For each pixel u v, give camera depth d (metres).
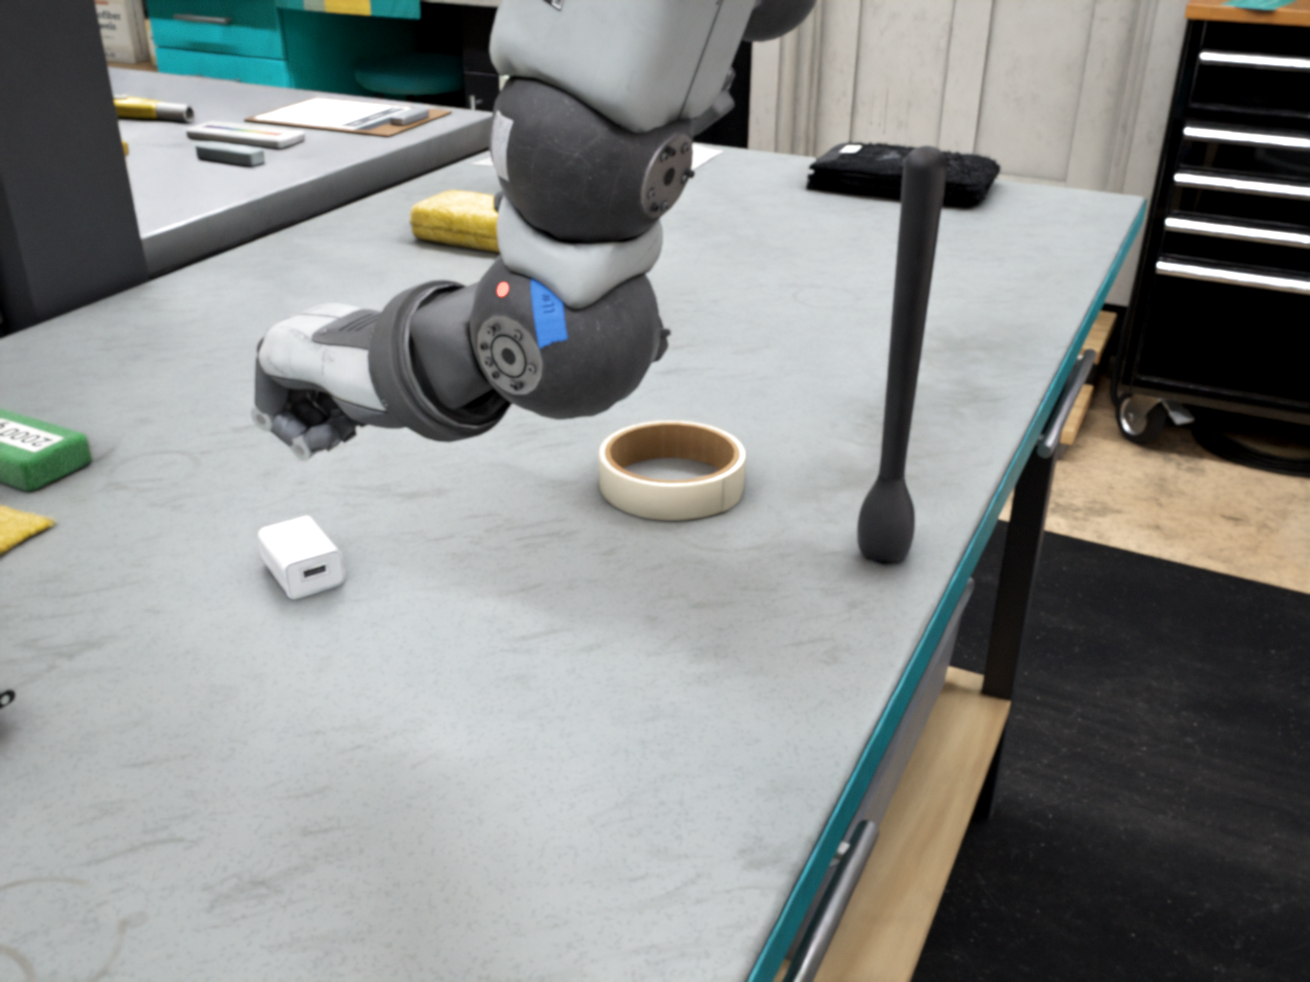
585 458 0.799
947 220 1.280
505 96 0.405
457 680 0.594
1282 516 2.537
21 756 0.543
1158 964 1.536
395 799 0.522
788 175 1.434
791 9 0.690
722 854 0.496
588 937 0.459
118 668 0.599
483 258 1.156
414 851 0.496
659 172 0.404
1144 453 2.782
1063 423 1.038
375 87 3.127
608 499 0.746
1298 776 1.841
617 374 0.447
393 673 0.598
